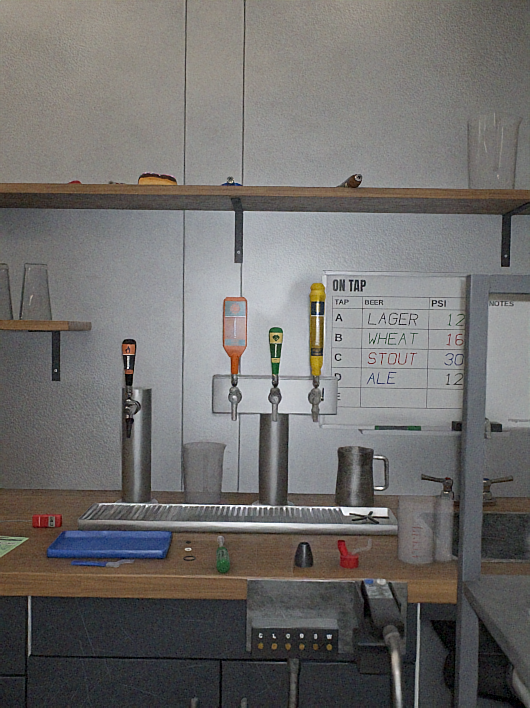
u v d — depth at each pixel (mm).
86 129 1872
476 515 1094
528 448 1901
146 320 1894
